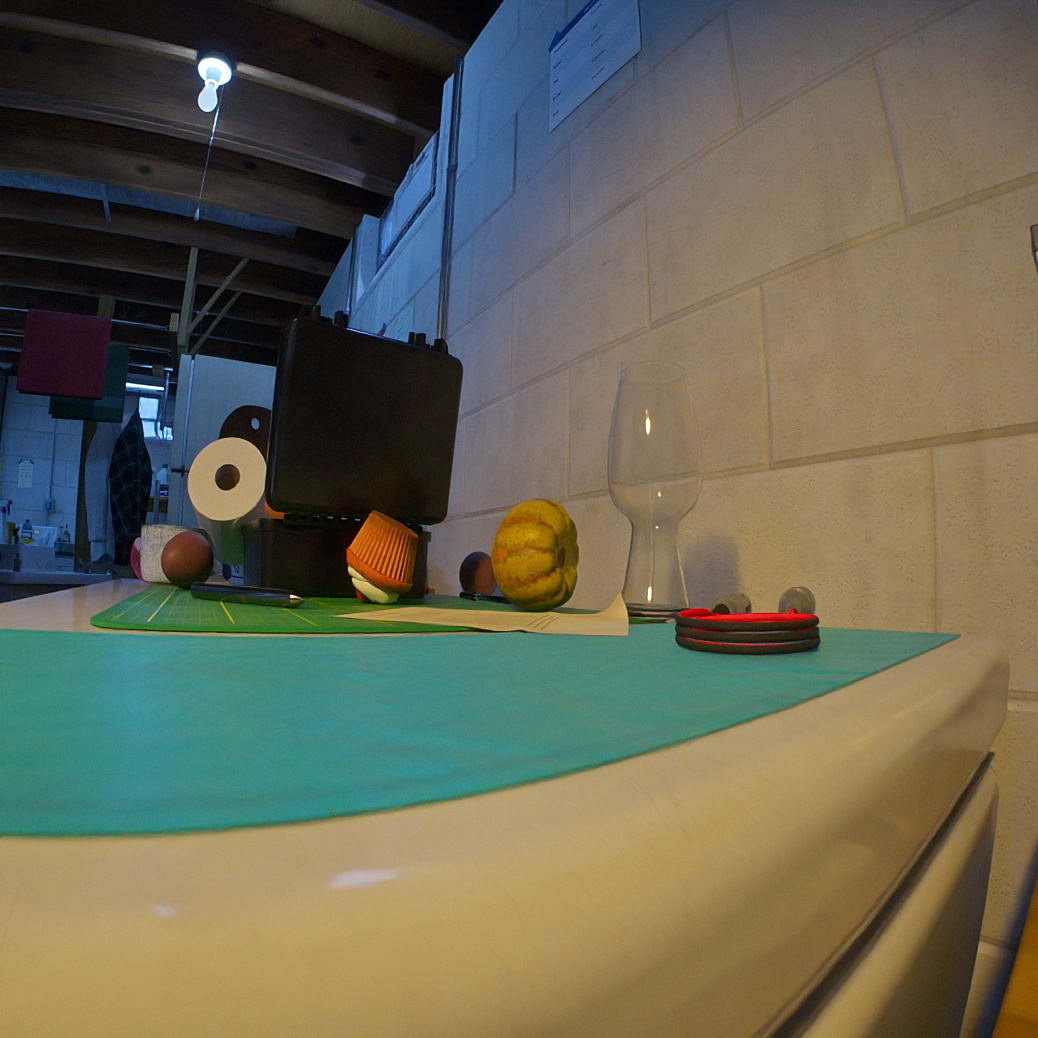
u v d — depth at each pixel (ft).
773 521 2.009
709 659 0.769
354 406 1.924
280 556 1.940
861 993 0.426
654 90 2.594
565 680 0.622
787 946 0.294
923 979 0.539
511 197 3.855
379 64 5.516
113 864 0.166
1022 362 1.231
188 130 5.363
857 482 1.716
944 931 0.597
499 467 3.774
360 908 0.182
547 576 1.654
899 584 1.572
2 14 3.117
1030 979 0.440
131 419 8.657
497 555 1.713
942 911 0.578
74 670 0.447
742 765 0.337
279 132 5.915
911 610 1.531
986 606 1.321
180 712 0.373
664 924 0.231
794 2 1.843
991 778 0.877
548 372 3.341
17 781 0.200
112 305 8.911
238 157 6.939
